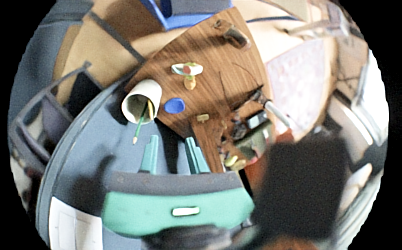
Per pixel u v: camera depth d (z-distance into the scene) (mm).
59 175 59
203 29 196
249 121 416
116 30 524
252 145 538
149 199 57
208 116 334
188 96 322
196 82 296
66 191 59
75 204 62
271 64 991
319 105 1687
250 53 249
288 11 118
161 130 382
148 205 53
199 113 372
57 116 301
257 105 388
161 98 310
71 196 63
